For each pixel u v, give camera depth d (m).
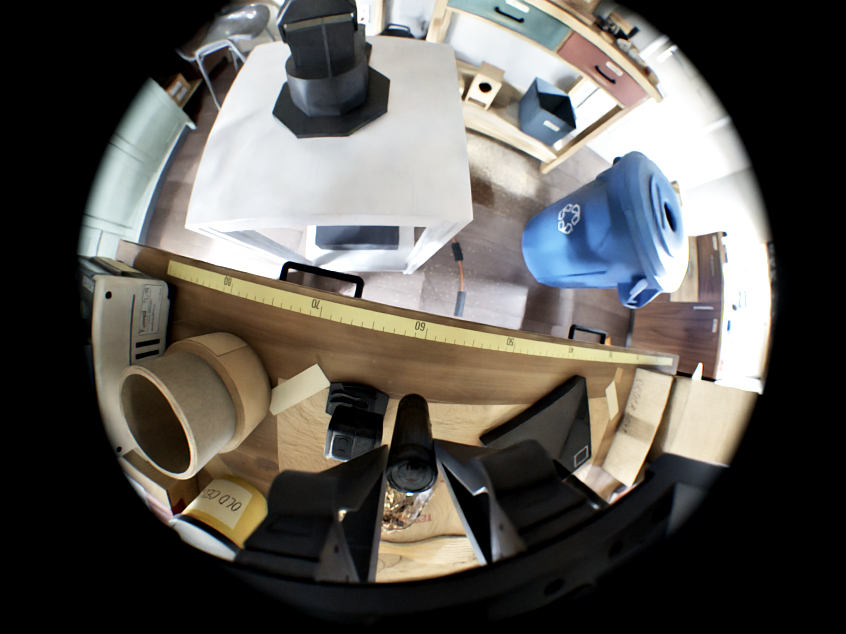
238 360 0.138
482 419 0.206
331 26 0.144
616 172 0.513
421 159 0.301
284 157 0.260
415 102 0.303
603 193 0.613
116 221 0.472
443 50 0.321
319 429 0.174
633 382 0.263
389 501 0.150
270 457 0.161
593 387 0.241
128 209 0.532
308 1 0.099
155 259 0.140
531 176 1.238
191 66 0.554
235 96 0.236
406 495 0.163
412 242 0.931
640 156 0.510
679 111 0.640
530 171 1.238
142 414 0.072
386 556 0.176
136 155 0.466
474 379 0.206
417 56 0.308
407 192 0.295
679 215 0.528
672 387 0.258
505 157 1.204
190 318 0.151
